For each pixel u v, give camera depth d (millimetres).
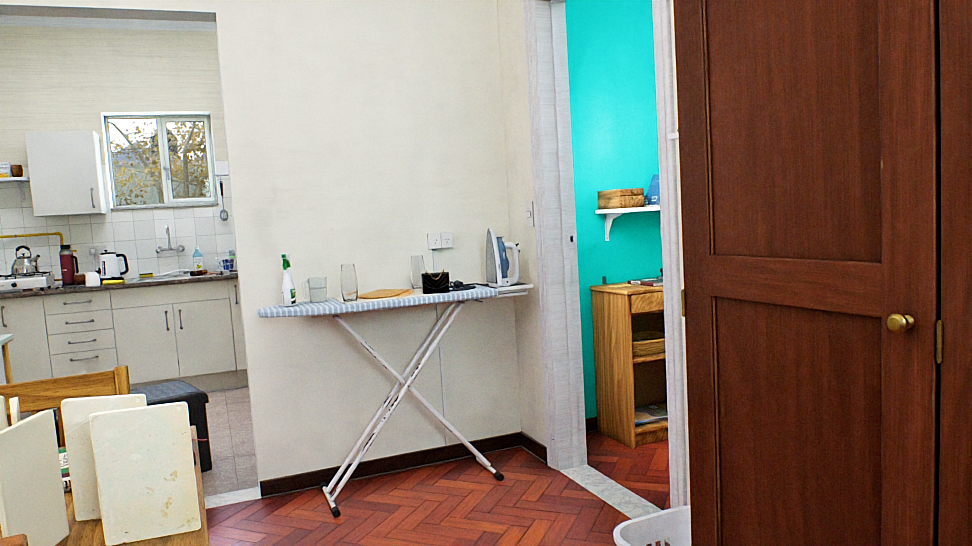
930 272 853
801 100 1023
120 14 2823
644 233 3775
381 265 3227
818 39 985
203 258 5570
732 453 1235
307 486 3150
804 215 1039
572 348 3173
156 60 5344
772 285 1100
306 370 3126
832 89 971
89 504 1148
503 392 3510
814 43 992
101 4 2722
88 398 1135
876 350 944
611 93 3639
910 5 843
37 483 1026
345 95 3113
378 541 2598
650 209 3480
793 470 1104
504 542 2532
